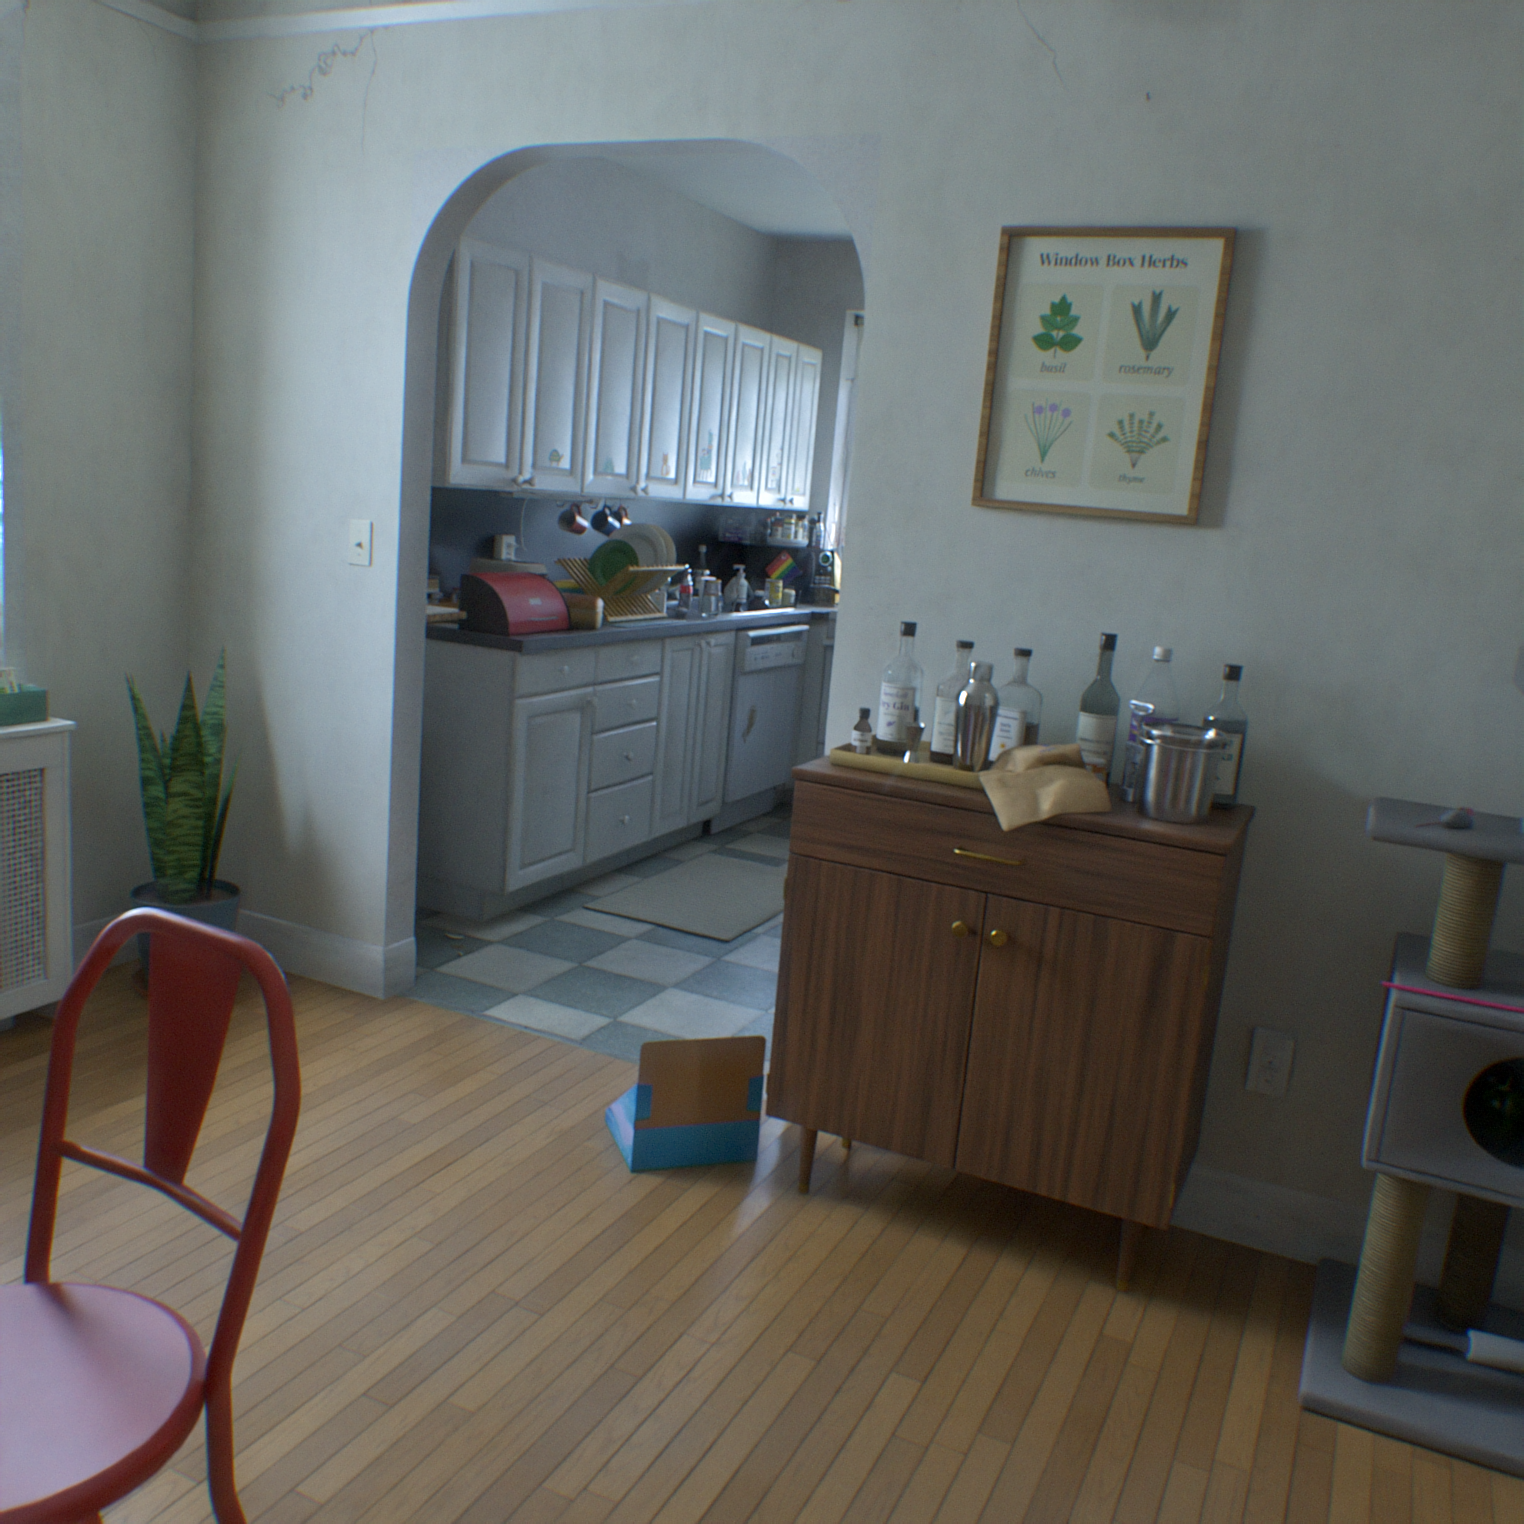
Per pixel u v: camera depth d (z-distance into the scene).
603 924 4.458
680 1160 2.903
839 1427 2.130
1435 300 2.416
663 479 5.400
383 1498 1.898
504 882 4.320
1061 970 2.470
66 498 3.391
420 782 4.407
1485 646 2.457
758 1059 2.918
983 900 2.515
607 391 4.933
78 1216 2.520
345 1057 3.299
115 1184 2.641
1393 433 2.473
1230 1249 2.761
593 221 5.251
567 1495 1.935
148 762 3.437
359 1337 2.246
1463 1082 2.134
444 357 4.147
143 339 3.520
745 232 6.365
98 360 3.411
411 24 3.235
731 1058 2.896
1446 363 2.422
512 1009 3.687
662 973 4.057
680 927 4.467
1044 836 2.450
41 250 3.224
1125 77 2.584
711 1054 2.878
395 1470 1.953
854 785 2.591
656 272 5.719
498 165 3.230
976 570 2.836
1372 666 2.541
